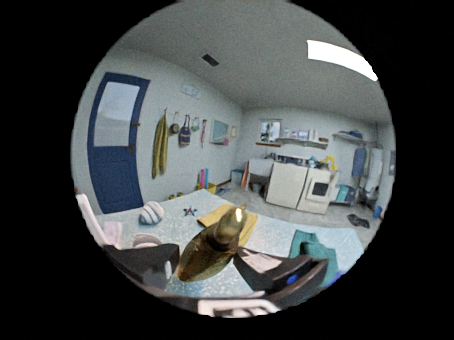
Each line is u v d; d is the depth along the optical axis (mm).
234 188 2466
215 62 993
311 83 967
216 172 2326
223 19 250
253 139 2781
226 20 266
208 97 1708
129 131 694
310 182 1338
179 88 1144
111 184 473
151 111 892
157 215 169
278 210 1528
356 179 1036
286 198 1604
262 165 2055
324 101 1247
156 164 1000
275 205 1712
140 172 874
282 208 1585
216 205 339
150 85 740
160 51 509
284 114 2249
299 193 1467
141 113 775
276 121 2461
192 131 1574
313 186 1282
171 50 574
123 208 572
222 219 55
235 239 68
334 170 1014
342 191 1110
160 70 755
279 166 1699
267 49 641
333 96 935
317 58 418
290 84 1235
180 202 307
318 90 1040
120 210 517
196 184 1814
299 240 151
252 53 765
